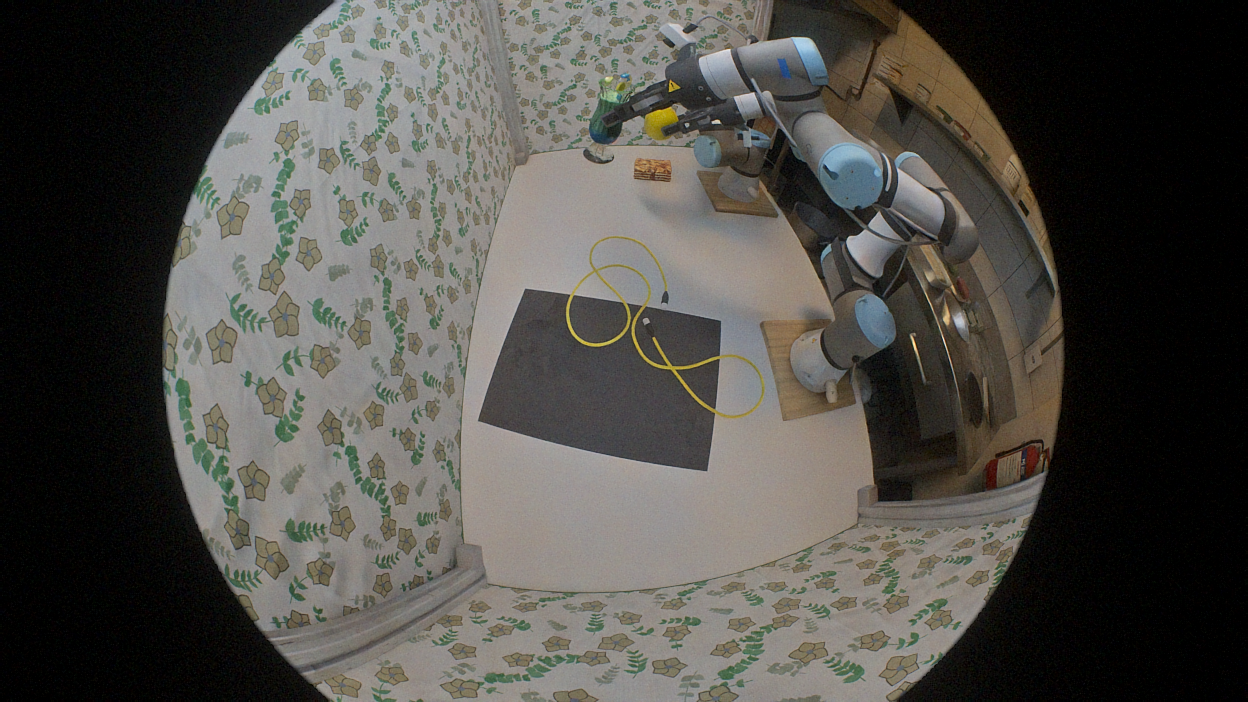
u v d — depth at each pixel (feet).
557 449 1.472
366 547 0.555
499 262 2.007
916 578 0.304
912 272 1.591
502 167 2.219
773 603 0.712
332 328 0.618
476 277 1.854
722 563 1.181
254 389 0.270
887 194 0.449
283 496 0.289
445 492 1.206
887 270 3.411
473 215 1.741
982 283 1.199
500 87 1.736
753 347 1.687
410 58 0.544
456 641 0.512
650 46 1.515
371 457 0.746
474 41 1.004
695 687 0.337
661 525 1.296
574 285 1.892
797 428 1.467
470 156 1.551
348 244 0.657
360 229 0.707
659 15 1.143
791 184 5.479
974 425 0.870
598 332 1.745
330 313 0.606
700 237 2.070
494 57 1.385
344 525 0.498
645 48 1.541
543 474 1.417
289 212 0.338
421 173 1.040
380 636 0.311
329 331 0.604
